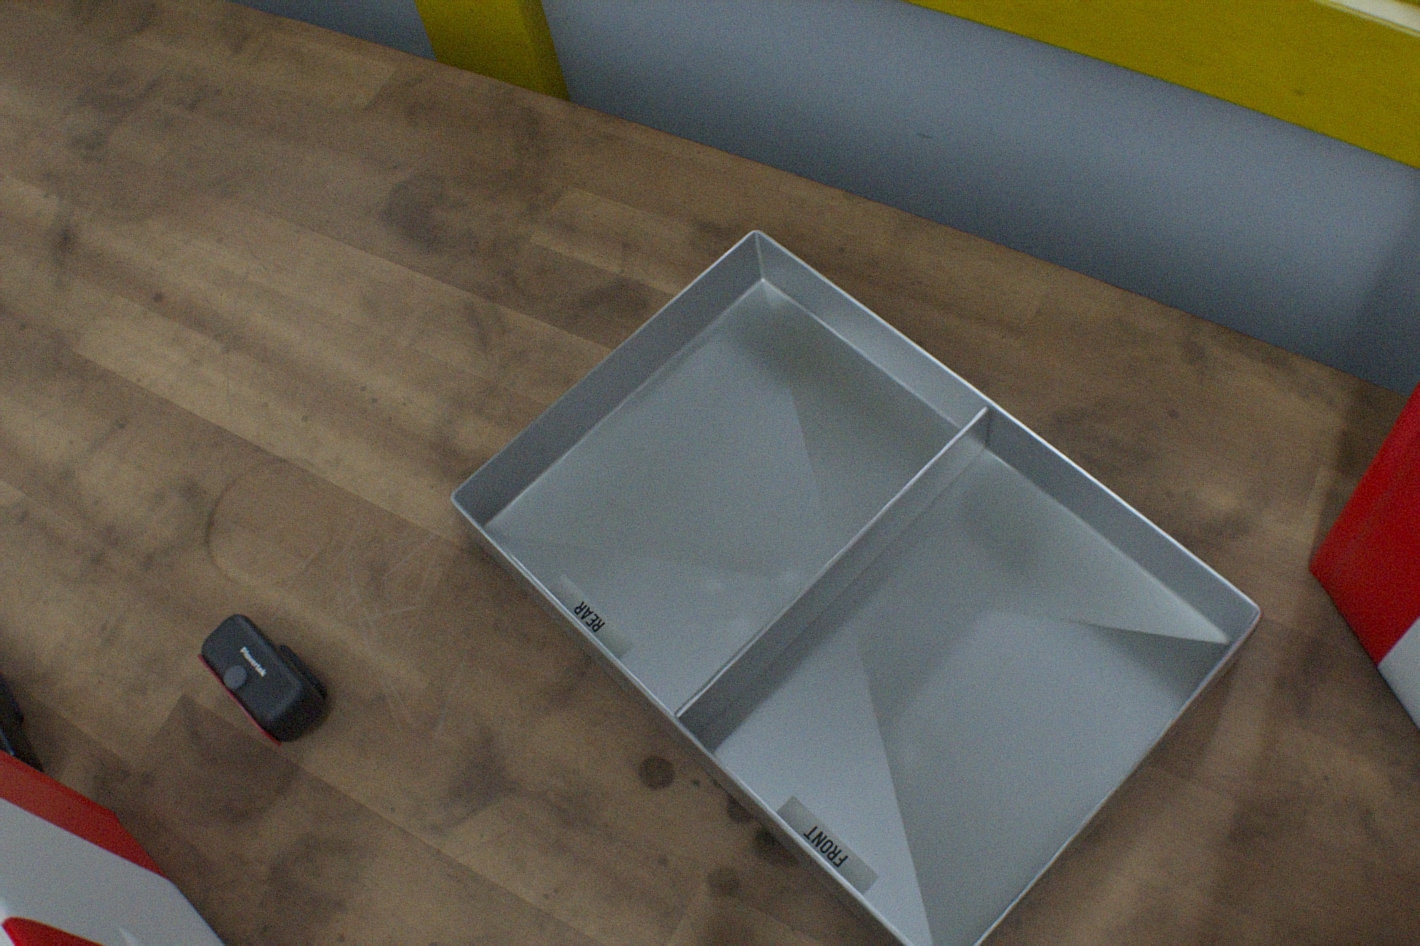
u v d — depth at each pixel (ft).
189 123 2.627
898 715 1.847
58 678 2.052
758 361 2.152
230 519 2.154
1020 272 2.191
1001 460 2.012
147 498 2.195
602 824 1.840
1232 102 2.055
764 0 2.526
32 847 1.399
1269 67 1.955
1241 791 1.746
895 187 2.813
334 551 2.100
